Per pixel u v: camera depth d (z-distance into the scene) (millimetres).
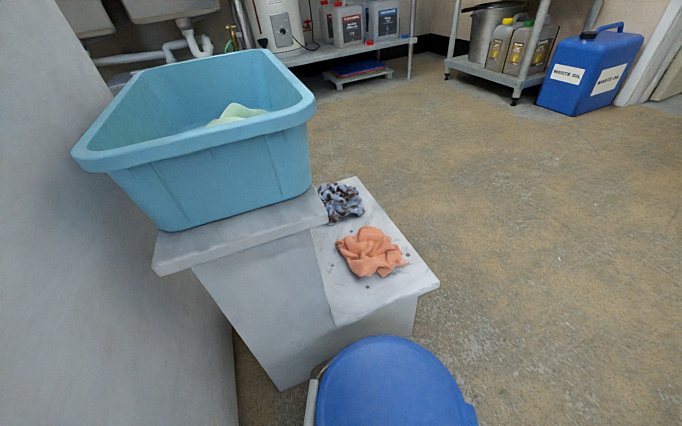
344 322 480
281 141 281
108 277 314
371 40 1955
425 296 768
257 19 1735
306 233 359
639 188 1000
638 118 1369
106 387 263
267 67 483
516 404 566
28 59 298
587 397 563
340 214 674
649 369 587
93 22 1434
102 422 246
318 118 1784
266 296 408
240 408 611
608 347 627
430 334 689
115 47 1978
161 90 491
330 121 1729
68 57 373
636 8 1325
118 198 385
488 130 1435
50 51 339
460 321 705
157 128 432
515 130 1406
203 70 502
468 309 727
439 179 1163
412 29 1951
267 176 302
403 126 1571
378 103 1871
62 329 237
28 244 230
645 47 1325
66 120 328
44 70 318
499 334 672
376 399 410
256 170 292
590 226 892
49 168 279
